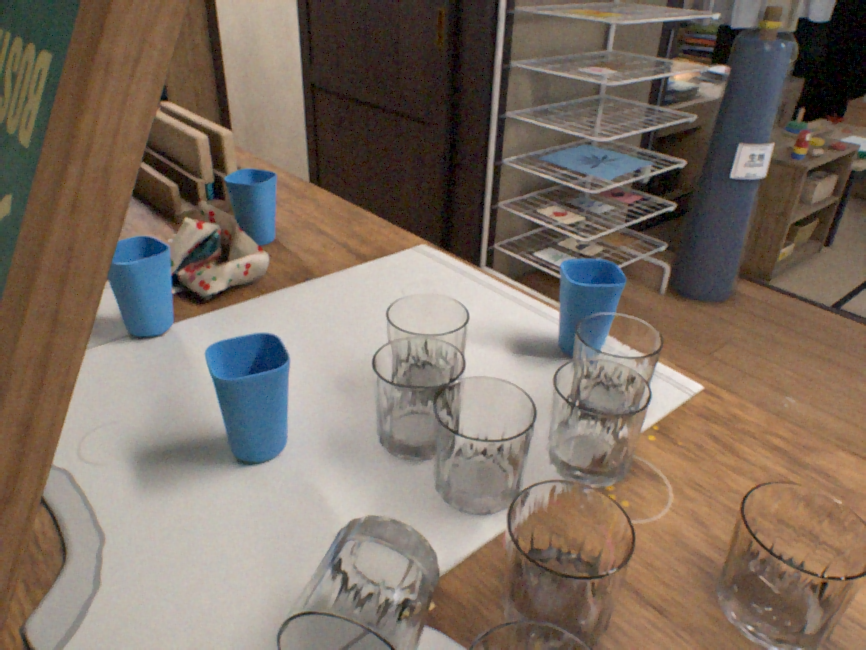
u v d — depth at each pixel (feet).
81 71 0.725
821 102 14.848
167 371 2.262
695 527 1.751
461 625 1.478
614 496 1.838
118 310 2.604
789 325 8.020
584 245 8.084
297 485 1.821
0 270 1.071
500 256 8.454
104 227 0.780
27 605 1.483
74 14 0.970
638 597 1.558
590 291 2.221
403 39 7.628
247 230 3.130
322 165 9.875
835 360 7.374
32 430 0.823
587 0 7.581
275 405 1.794
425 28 7.298
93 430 1.987
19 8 1.166
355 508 1.756
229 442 1.880
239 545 1.638
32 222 0.778
